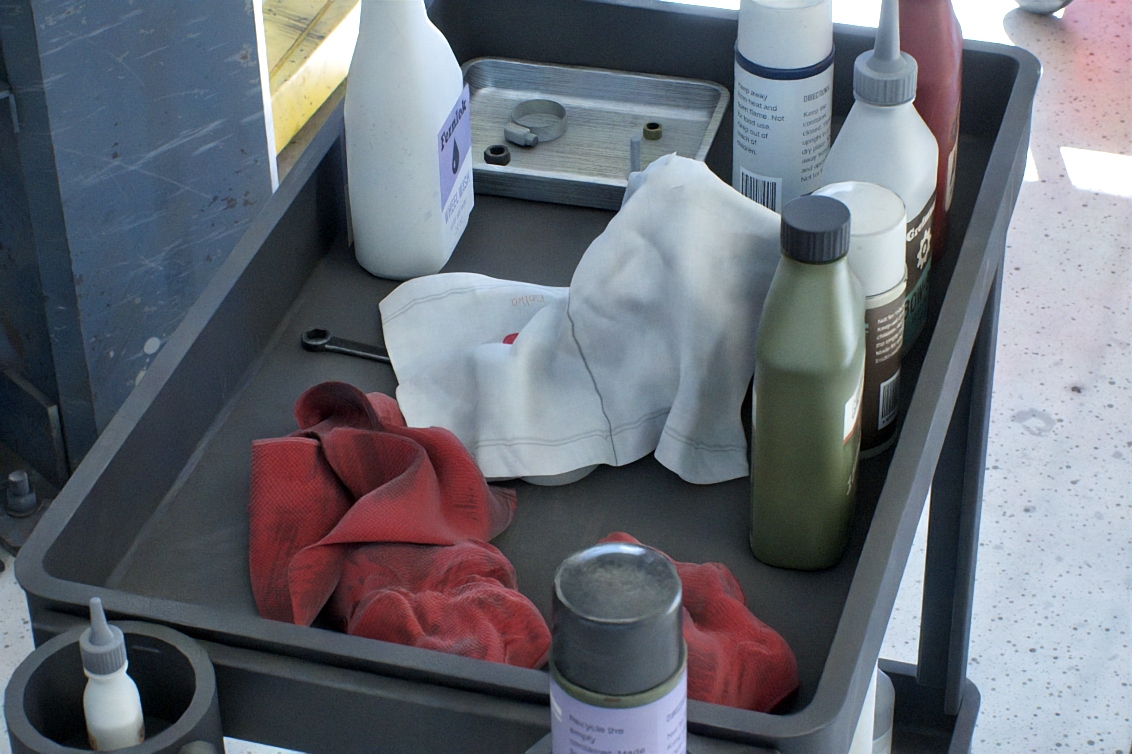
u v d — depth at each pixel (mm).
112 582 1597
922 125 1699
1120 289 3191
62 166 2652
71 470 2875
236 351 1742
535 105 2017
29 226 2694
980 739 2581
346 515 1551
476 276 1809
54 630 1472
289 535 1607
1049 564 2788
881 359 1639
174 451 1666
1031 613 2727
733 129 1832
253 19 2736
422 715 1425
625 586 1262
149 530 1636
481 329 1783
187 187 2776
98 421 2836
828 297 1508
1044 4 3712
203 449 1701
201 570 1606
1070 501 2871
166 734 1391
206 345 1690
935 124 1778
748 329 1683
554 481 1663
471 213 1919
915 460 1558
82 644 1393
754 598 1577
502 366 1661
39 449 2885
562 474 1661
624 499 1654
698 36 2006
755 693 1477
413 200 1804
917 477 1594
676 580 1270
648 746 1292
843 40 1973
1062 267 3231
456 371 1714
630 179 1671
